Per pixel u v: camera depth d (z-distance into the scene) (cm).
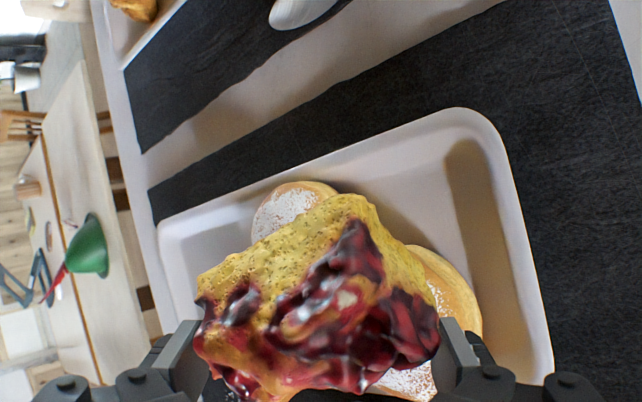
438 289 28.8
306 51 41.1
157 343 16.1
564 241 27.2
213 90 51.0
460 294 29.3
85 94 167.5
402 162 33.8
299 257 15.1
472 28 29.2
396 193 35.3
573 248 26.9
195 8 51.2
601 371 26.4
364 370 15.0
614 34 23.3
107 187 166.6
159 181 65.4
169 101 58.5
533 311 26.8
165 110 59.6
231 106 50.3
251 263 15.9
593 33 24.1
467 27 29.5
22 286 239.6
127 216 355.7
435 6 31.5
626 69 23.1
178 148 60.0
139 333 165.0
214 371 15.8
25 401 304.2
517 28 27.1
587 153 25.4
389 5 34.2
